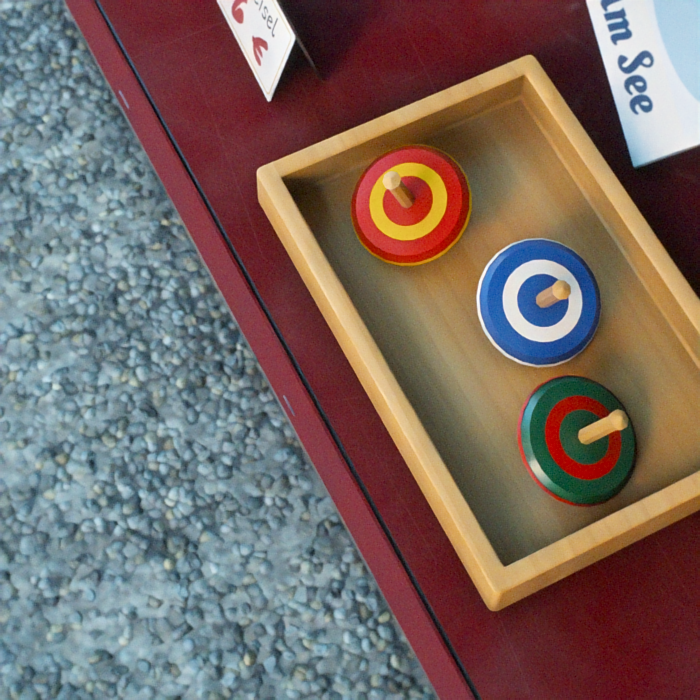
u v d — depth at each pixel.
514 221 0.706
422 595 0.640
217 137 0.730
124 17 0.758
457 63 0.750
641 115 0.726
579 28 0.760
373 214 0.693
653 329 0.684
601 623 0.634
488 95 0.722
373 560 0.683
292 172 0.698
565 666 0.627
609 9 0.741
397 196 0.675
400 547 0.647
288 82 0.744
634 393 0.671
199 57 0.749
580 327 0.672
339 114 0.736
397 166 0.695
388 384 0.653
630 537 0.639
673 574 0.644
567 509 0.648
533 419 0.640
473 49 0.753
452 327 0.683
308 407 0.679
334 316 0.672
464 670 0.627
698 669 0.627
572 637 0.632
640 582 0.642
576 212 0.709
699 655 0.630
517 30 0.759
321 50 0.752
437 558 0.645
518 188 0.714
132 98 0.763
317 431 0.682
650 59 0.729
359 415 0.672
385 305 0.687
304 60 0.749
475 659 0.627
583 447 0.641
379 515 0.654
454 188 0.687
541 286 0.670
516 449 0.659
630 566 0.645
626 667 0.627
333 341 0.686
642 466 0.657
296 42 0.754
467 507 0.631
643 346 0.681
